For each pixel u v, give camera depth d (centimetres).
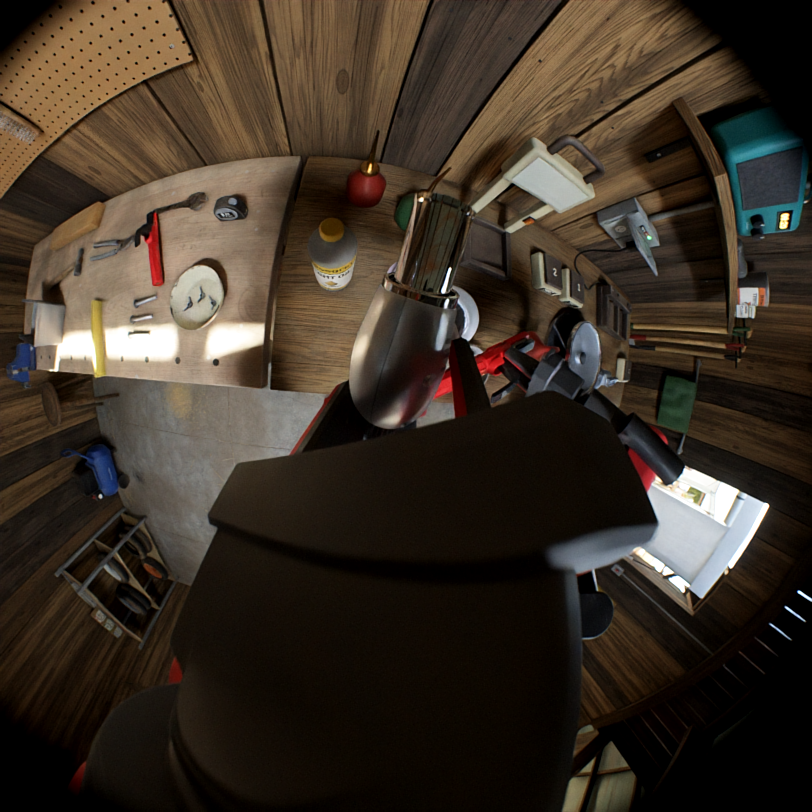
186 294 38.2
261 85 12.4
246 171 33.5
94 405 97.8
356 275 43.9
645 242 21.3
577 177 15.9
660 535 87.9
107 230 27.1
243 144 27.1
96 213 21.9
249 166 33.2
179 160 24.6
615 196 19.6
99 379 104.5
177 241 34.8
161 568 132.0
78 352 33.0
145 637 61.9
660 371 83.2
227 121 18.8
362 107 20.8
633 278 43.6
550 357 22.3
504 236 42.9
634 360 109.3
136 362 39.0
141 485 128.2
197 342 41.5
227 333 42.3
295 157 34.6
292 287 42.6
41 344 20.8
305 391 47.4
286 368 45.9
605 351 59.6
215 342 42.3
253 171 33.9
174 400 121.7
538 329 52.5
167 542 143.0
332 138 29.7
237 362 44.0
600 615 13.0
